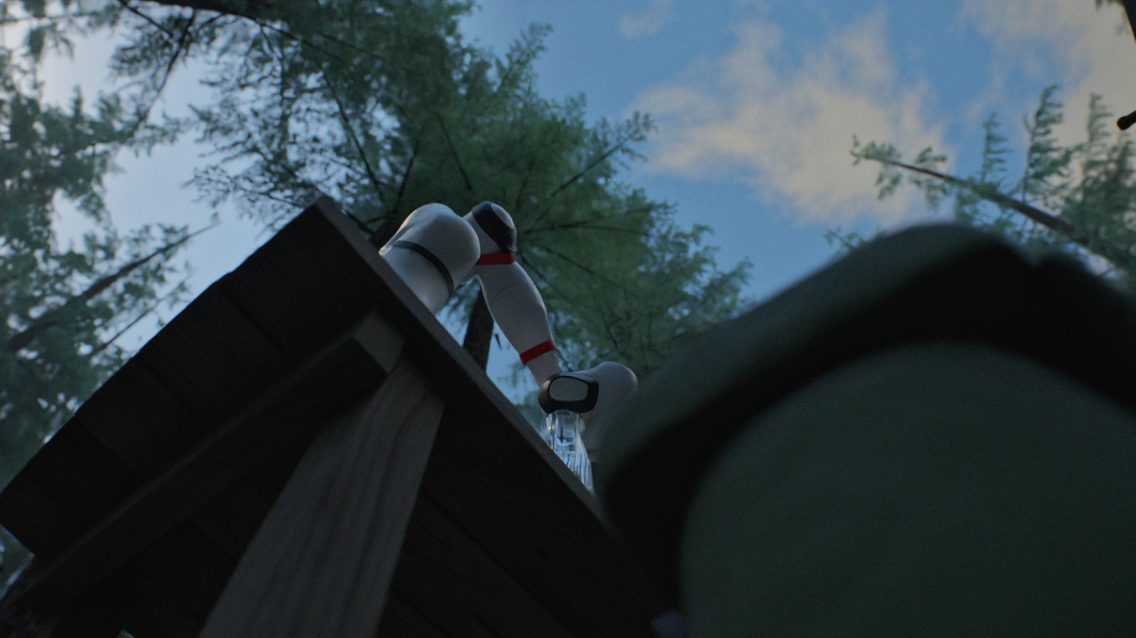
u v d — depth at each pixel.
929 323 0.179
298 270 0.520
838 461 0.143
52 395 14.113
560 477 0.620
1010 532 0.101
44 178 22.020
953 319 0.179
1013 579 0.093
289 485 0.414
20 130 19.633
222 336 0.542
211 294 0.526
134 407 0.571
